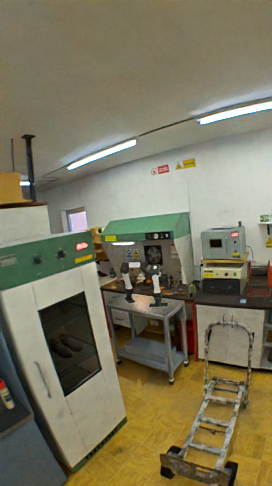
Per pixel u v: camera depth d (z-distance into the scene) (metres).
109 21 0.687
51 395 1.098
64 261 1.328
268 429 1.337
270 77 1.149
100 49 0.864
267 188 2.332
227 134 2.416
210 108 1.682
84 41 0.788
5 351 0.917
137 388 2.196
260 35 0.766
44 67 0.914
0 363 1.072
